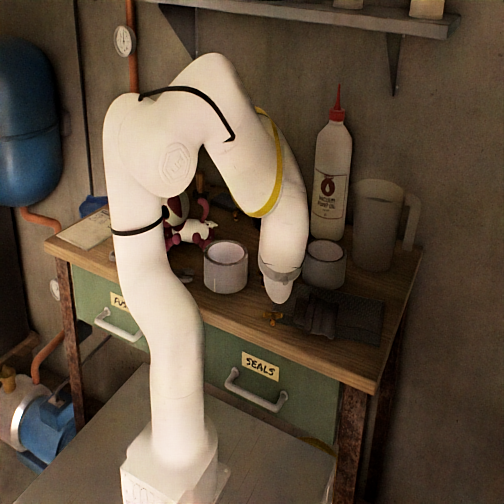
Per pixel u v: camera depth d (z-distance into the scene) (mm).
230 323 914
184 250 1110
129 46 1326
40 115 1459
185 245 1129
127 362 1864
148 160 552
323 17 939
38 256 1939
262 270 792
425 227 1167
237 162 629
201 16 1289
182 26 1253
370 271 1077
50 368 2135
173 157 559
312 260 998
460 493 1333
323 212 1146
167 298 662
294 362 891
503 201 1068
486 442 1253
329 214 1143
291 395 918
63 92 1611
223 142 608
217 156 628
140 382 967
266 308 948
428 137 1104
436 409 1294
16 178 1458
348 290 1013
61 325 2001
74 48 1533
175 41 1349
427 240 1174
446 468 1331
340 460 903
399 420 1358
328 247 1067
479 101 1034
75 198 1735
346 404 859
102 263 1049
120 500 763
